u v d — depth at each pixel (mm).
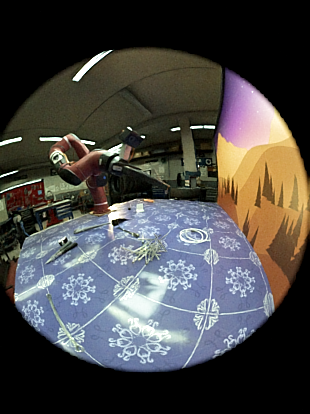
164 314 106
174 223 561
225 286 126
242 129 174
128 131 196
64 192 4145
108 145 3258
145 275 223
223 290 118
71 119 1125
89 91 500
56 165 244
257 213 207
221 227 431
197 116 1385
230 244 278
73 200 4350
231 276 145
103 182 644
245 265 151
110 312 106
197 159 1808
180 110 1450
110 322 81
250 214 267
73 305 92
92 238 420
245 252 201
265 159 107
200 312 89
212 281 159
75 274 193
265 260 96
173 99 1057
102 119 1668
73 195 4595
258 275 85
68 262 234
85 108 975
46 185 3025
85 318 71
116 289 173
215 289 132
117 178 2283
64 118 938
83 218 737
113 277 212
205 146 2773
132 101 1136
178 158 3850
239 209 398
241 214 367
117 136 2782
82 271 213
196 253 285
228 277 147
